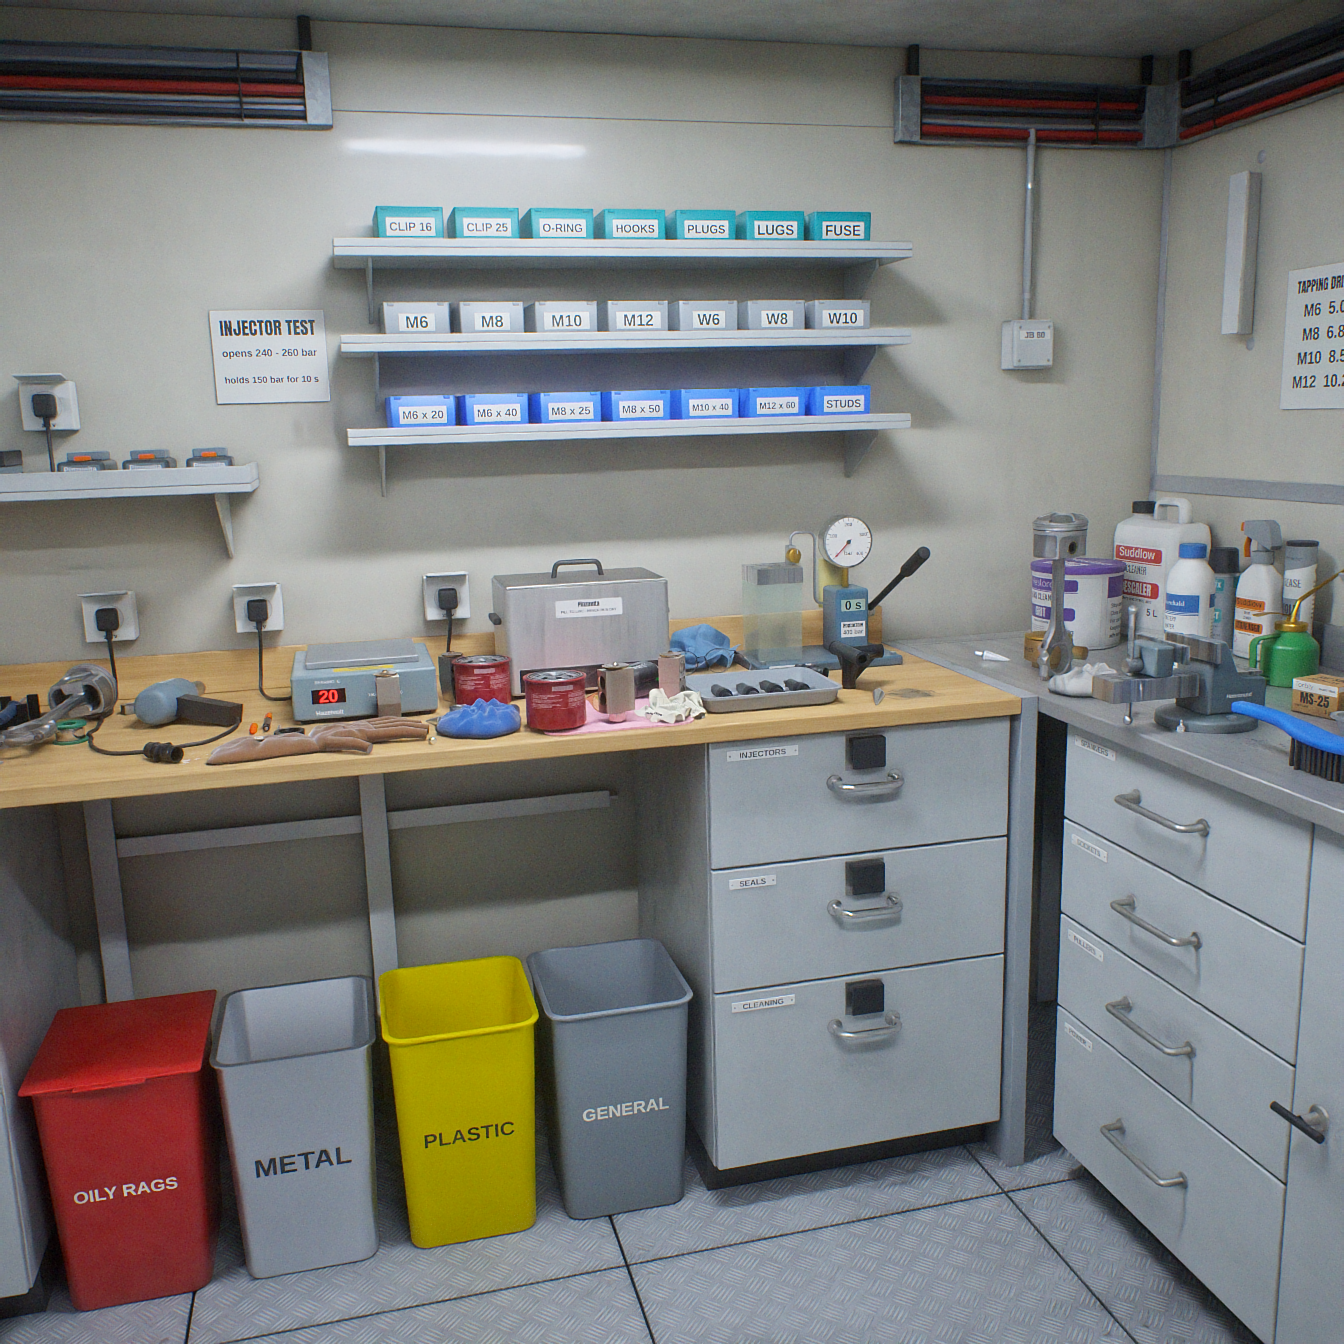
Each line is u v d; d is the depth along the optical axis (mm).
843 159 2546
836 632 2507
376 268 2363
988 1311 1996
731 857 2136
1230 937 1796
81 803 2408
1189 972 1893
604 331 2363
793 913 2185
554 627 2267
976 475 2747
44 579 2319
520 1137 2181
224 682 2417
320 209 2320
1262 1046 1756
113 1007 2222
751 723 2073
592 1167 2229
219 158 2263
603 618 2286
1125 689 1904
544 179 2409
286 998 2307
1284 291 2415
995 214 2648
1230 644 2536
